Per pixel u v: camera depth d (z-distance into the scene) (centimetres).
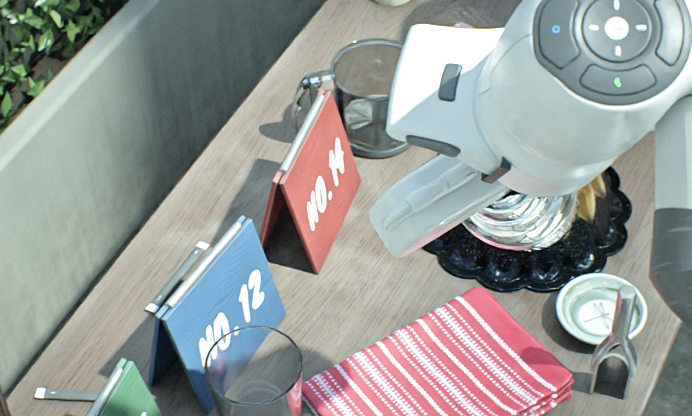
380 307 143.3
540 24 59.3
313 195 144.6
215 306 132.2
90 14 222.3
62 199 220.9
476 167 74.0
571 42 58.4
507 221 90.6
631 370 129.9
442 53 73.0
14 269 213.8
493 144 70.2
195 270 129.6
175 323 127.4
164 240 151.2
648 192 153.6
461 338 138.4
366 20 177.3
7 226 208.1
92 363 139.4
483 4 178.9
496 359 136.5
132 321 143.2
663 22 58.0
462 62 72.6
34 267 219.2
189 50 245.2
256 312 138.2
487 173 73.7
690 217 62.0
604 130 60.1
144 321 143.1
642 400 133.5
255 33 268.2
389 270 146.9
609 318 139.9
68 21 225.1
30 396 136.6
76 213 226.4
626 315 125.4
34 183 211.6
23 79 212.4
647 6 58.2
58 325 232.3
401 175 157.0
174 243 150.8
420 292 144.6
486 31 72.8
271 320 140.7
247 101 167.0
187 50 244.5
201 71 252.1
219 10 251.0
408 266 147.2
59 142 214.6
